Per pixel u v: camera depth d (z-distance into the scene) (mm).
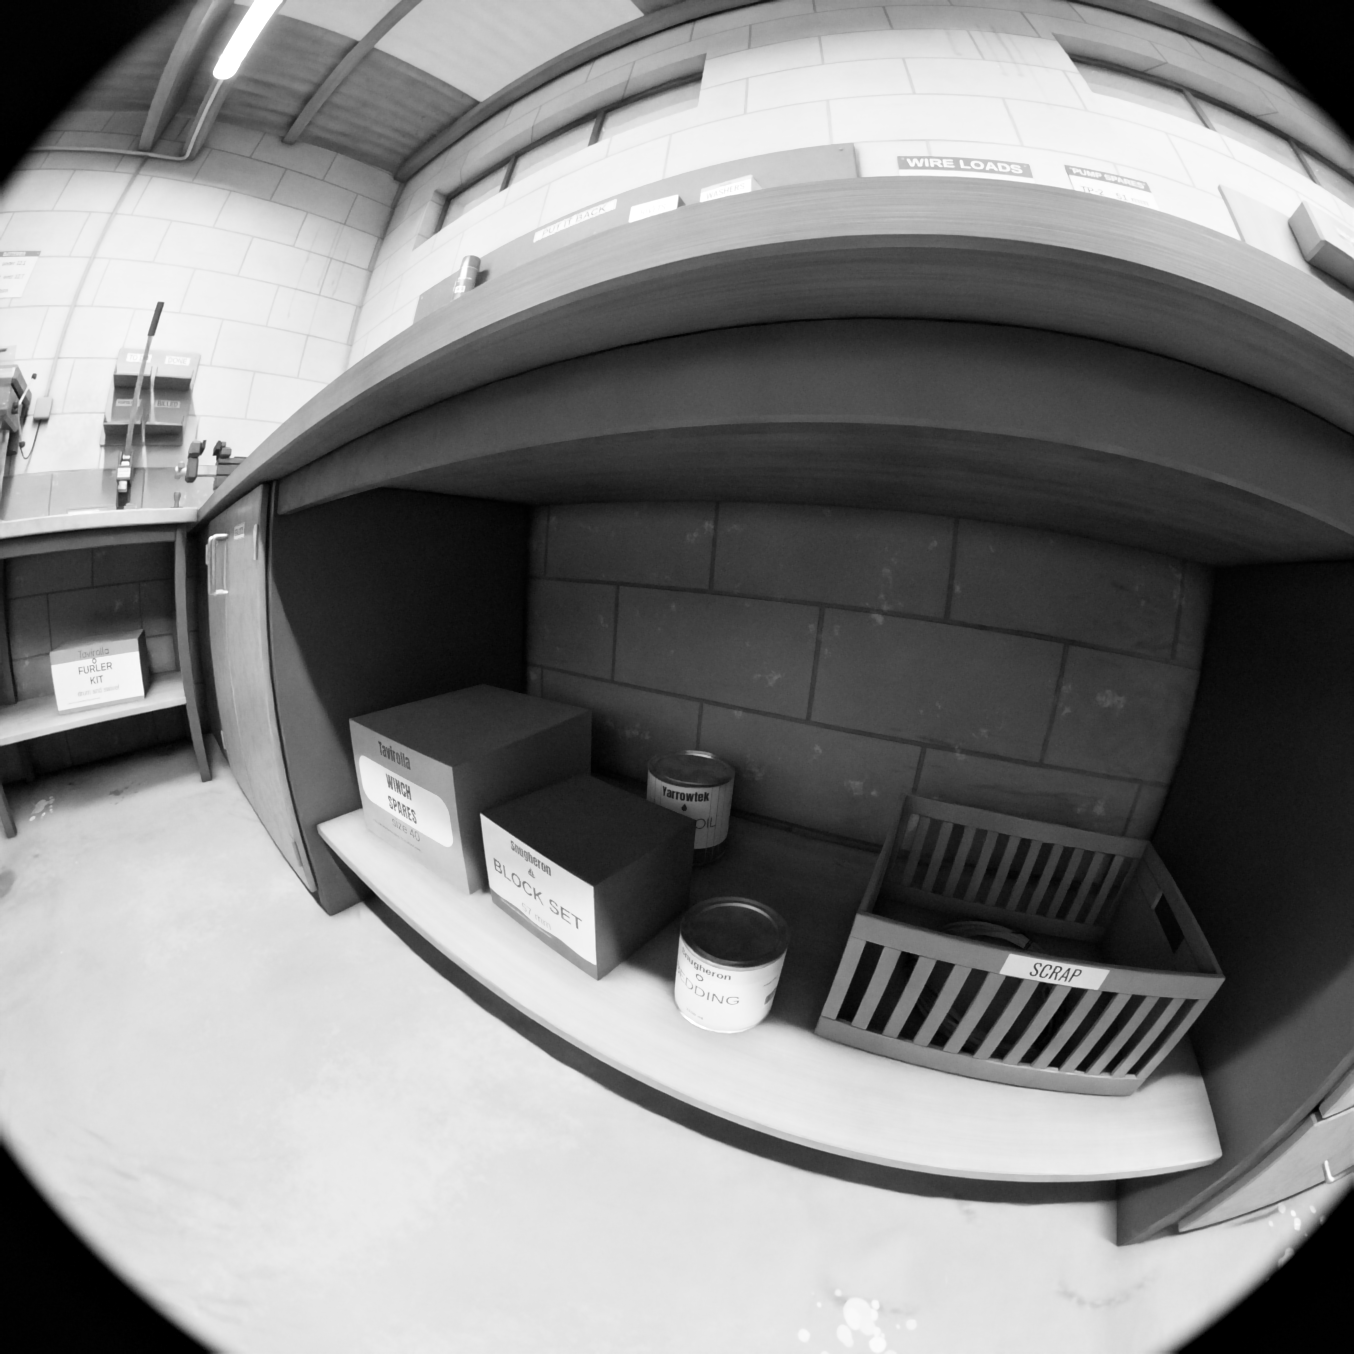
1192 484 138
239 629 682
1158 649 567
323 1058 409
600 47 721
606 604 1059
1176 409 122
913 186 112
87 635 784
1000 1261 159
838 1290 185
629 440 275
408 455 357
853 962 398
